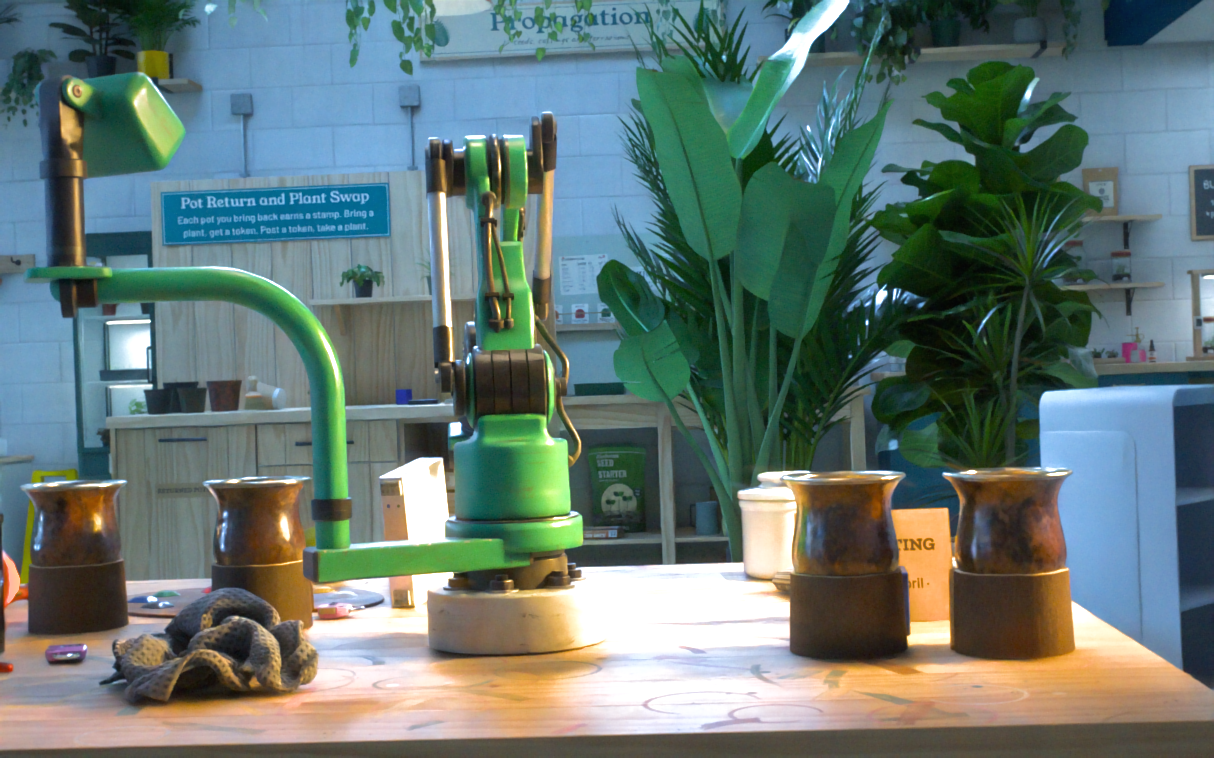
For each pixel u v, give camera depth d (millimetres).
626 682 1227
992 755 1041
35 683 1312
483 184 1471
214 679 1259
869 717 1076
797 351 5249
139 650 1238
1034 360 5594
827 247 5111
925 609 1461
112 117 1316
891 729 1044
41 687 1293
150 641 1246
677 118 5070
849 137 5023
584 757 1054
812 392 5913
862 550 1294
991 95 6007
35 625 1578
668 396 5128
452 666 1321
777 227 5069
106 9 8660
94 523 1585
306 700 1202
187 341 6569
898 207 6192
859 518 1298
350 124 8732
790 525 1766
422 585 1680
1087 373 5919
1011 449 5346
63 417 8818
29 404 8828
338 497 1333
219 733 1099
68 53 8811
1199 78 8498
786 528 1766
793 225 5057
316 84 8741
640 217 8652
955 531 7956
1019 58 8546
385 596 1759
